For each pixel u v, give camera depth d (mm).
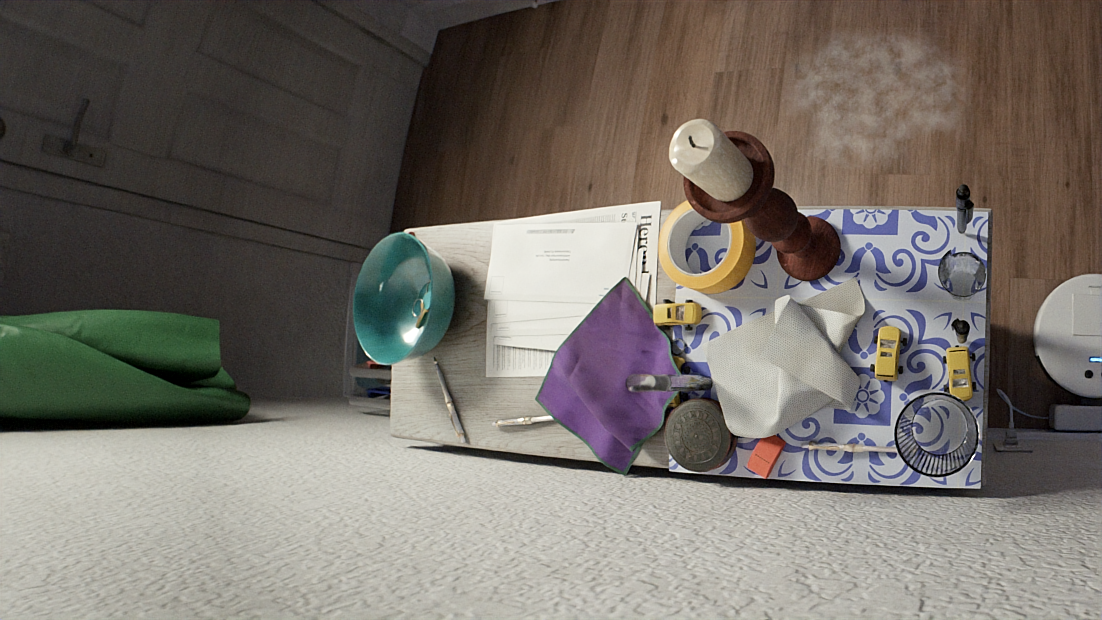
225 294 851
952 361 564
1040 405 1383
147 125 573
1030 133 1409
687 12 1431
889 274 590
